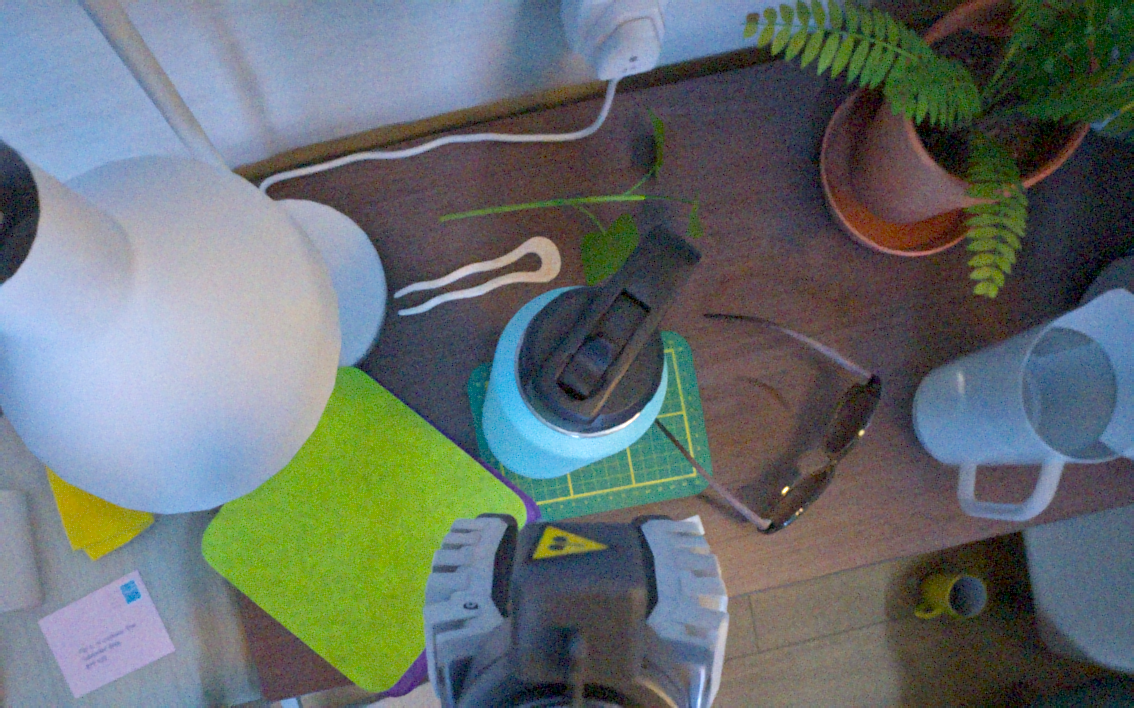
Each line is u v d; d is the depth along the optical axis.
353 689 1.429
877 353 0.573
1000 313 0.566
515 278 0.574
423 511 0.593
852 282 0.568
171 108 0.335
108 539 0.928
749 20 0.422
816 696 1.402
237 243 0.225
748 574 0.593
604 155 0.566
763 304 0.573
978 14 0.452
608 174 0.567
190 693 0.957
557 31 0.499
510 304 0.580
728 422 0.583
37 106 0.449
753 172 0.563
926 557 1.370
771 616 1.391
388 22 0.452
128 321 0.198
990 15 0.455
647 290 0.329
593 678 0.132
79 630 0.953
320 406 0.272
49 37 0.396
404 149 0.571
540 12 0.474
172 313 0.207
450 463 0.589
